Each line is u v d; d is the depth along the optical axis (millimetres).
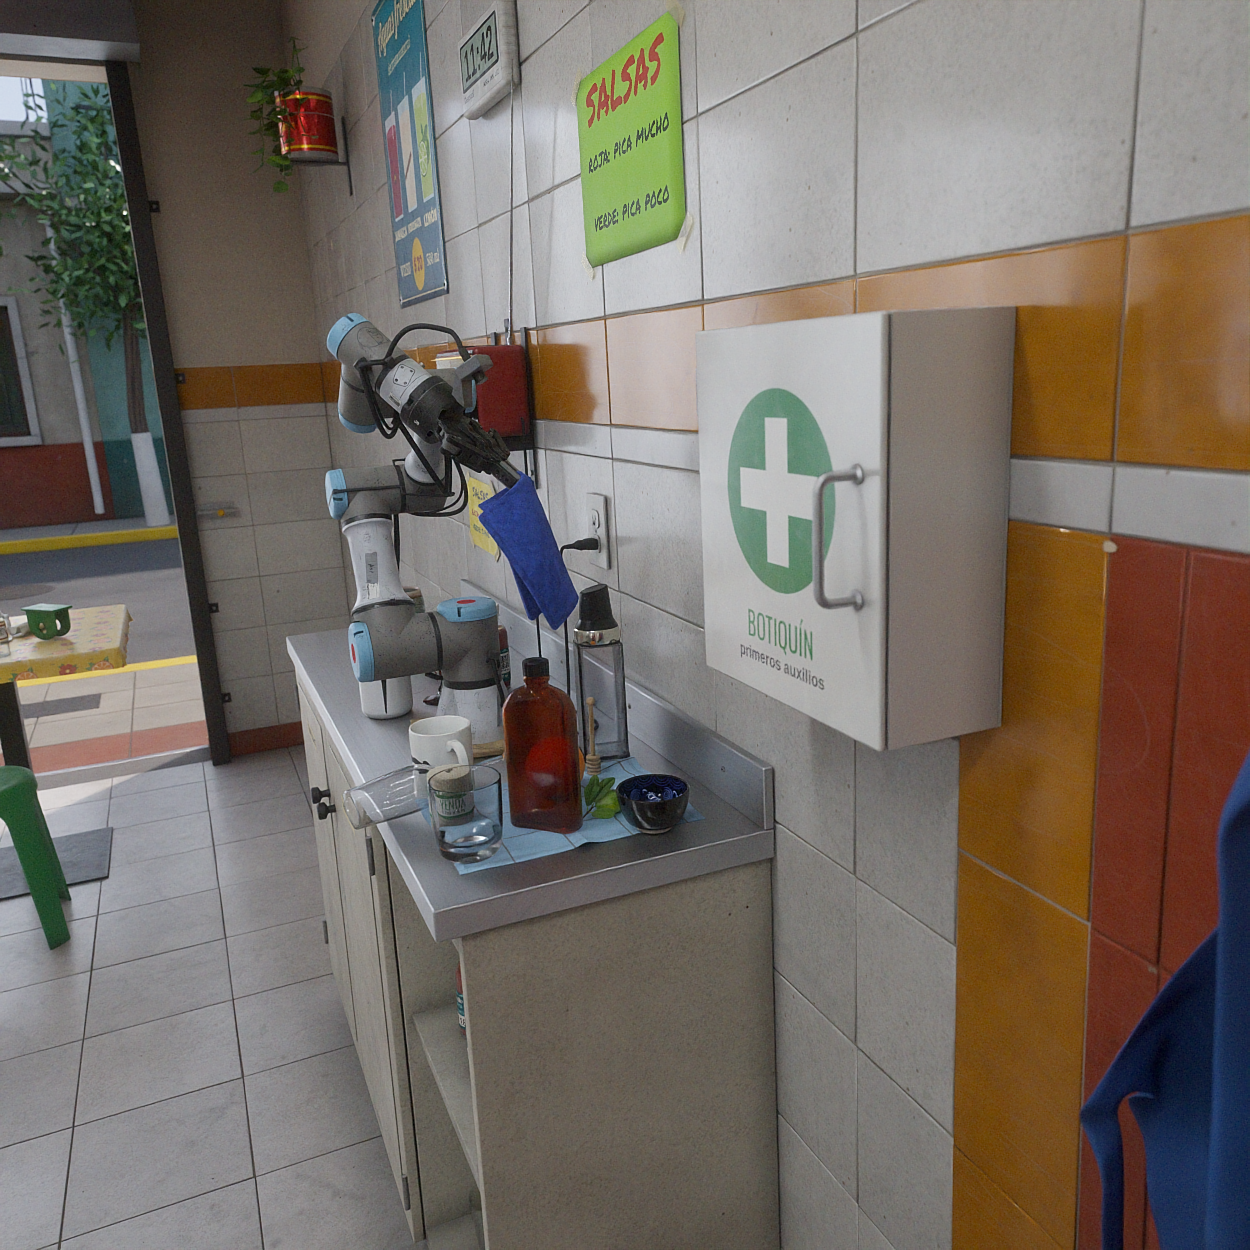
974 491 839
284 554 4285
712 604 1087
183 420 4048
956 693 872
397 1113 1727
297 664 2213
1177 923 763
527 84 1716
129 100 3725
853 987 1176
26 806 2906
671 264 1340
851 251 1001
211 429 4092
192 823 3715
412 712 1800
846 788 1132
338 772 1848
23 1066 2435
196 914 3076
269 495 4220
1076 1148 891
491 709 1606
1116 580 770
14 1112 2283
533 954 1198
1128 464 750
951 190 871
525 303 1868
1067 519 804
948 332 801
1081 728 819
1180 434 707
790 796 1244
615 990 1251
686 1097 1322
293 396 4185
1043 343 803
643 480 1507
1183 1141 785
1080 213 757
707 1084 1331
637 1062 1283
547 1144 1254
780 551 950
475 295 2140
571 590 1388
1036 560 838
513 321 1943
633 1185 1315
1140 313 723
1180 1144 788
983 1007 975
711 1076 1332
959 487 833
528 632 2065
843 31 970
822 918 1216
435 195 2302
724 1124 1354
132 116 3737
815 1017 1262
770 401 932
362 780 1514
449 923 1139
